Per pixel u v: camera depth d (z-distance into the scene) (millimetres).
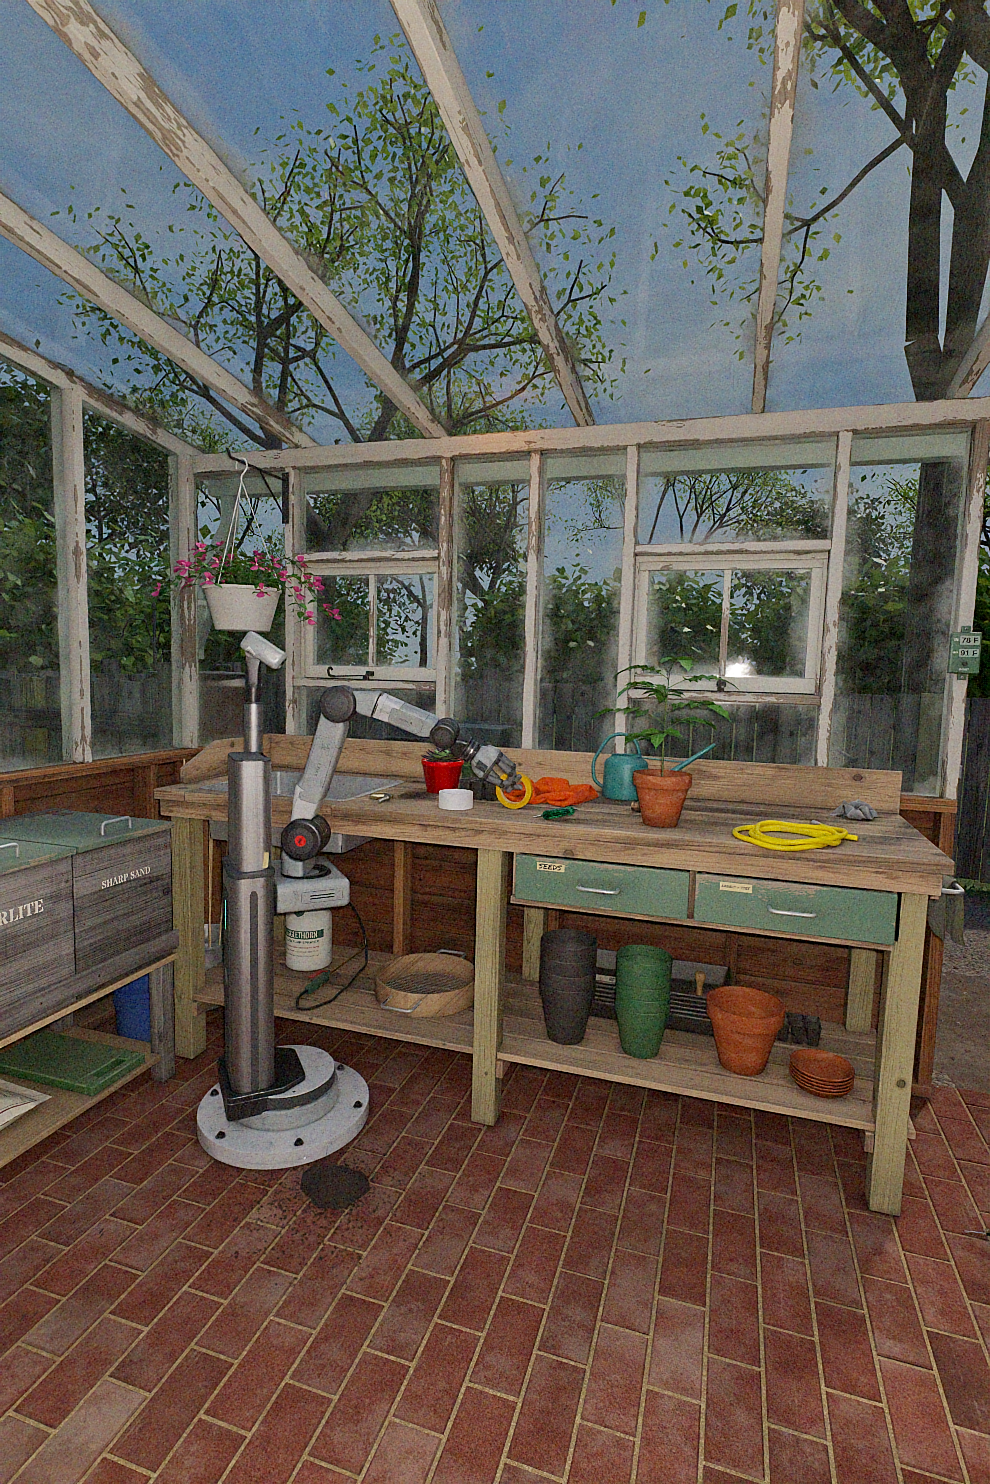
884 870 1741
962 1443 1286
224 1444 1253
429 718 2037
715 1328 1499
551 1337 1468
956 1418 1330
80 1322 1476
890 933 1731
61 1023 2434
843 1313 1543
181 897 2409
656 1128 2151
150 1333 1456
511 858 2792
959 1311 1555
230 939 1971
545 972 2160
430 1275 1612
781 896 1798
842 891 1755
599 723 5372
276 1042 2581
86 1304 1517
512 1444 1266
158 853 2239
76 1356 1404
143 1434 1266
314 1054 2238
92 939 2021
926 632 8541
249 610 2544
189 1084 2313
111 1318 1491
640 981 2061
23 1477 1194
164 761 2894
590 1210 1817
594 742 5395
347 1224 1751
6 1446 1241
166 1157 1971
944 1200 1884
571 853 1971
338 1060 2476
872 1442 1284
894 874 1736
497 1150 2036
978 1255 1708
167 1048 2326
